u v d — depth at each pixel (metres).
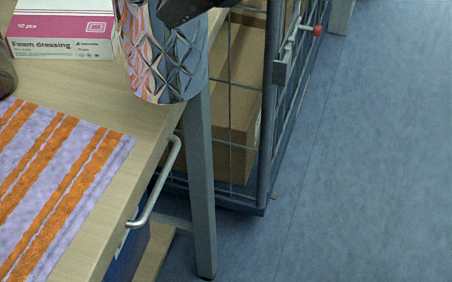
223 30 1.547
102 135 0.729
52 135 0.730
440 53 2.038
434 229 1.632
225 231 1.633
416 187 1.714
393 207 1.675
